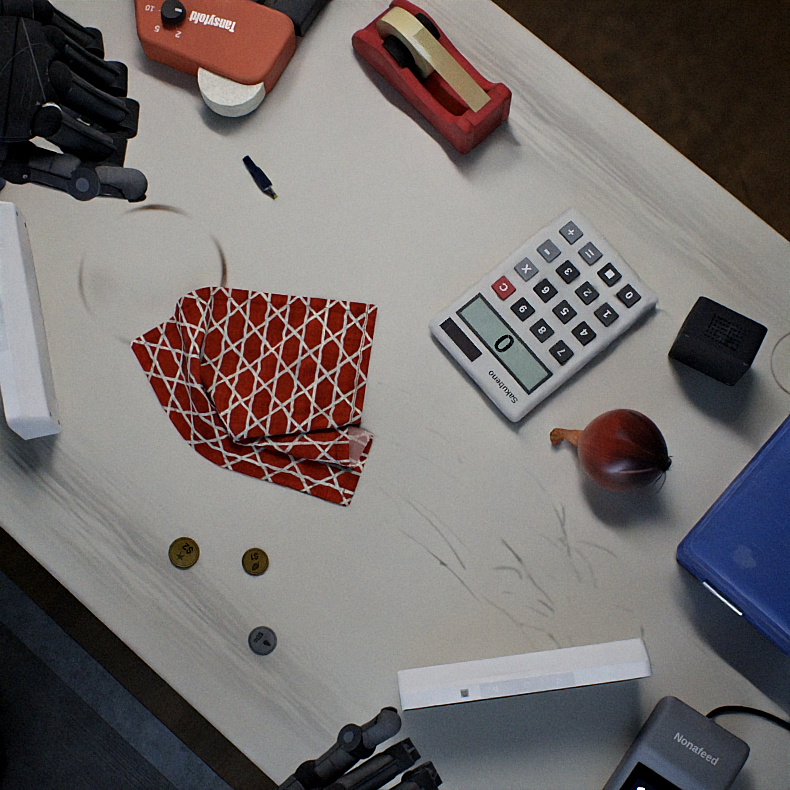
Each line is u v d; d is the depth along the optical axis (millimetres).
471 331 1342
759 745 1282
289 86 1411
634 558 1316
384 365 1355
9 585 2236
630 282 1350
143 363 1355
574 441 1323
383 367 1354
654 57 2403
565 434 1329
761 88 2390
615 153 1394
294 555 1320
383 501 1329
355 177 1392
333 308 1363
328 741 1286
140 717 2194
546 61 1414
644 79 2395
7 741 2190
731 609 1254
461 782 1278
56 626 2223
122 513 1329
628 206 1383
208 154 1398
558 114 1403
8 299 1302
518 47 1417
